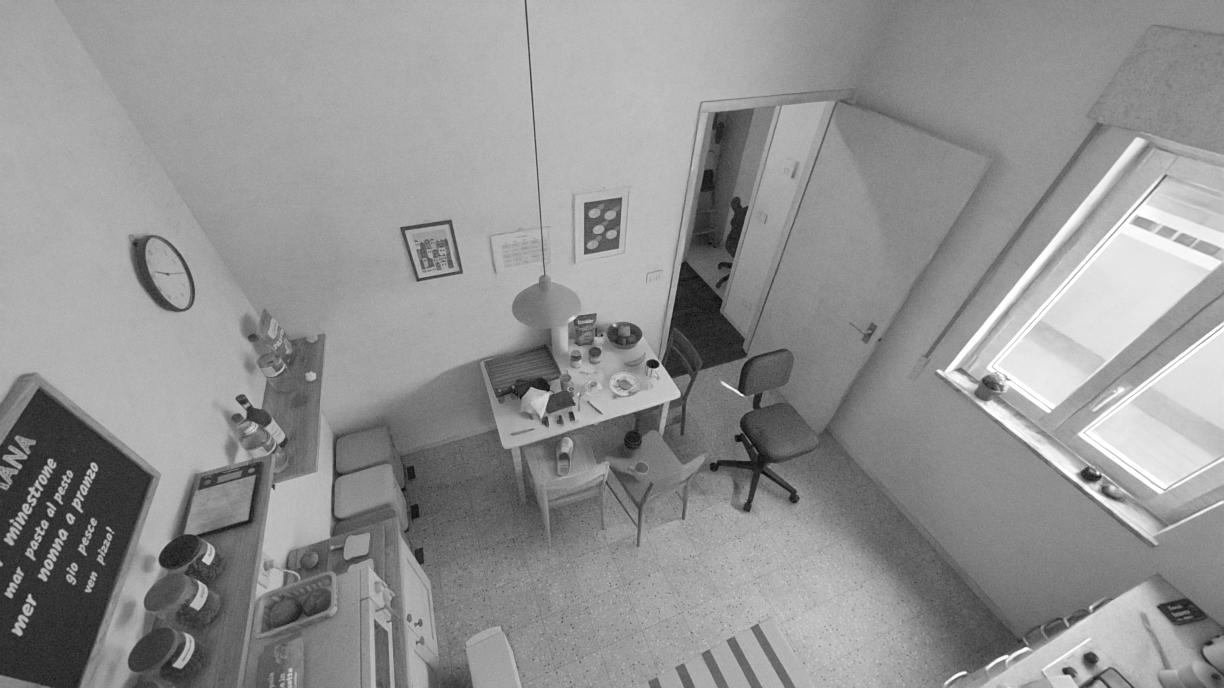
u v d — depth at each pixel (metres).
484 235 2.348
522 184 2.243
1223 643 1.626
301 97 1.704
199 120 1.641
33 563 0.880
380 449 2.751
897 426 2.912
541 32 1.849
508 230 2.380
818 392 3.342
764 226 3.644
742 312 4.198
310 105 1.730
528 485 3.088
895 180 2.414
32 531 0.892
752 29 2.155
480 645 2.040
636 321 3.212
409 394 2.881
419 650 1.954
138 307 1.377
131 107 1.553
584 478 2.315
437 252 2.308
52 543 0.925
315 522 2.254
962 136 2.183
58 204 1.176
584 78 2.025
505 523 2.890
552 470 2.670
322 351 2.250
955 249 2.333
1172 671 1.594
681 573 2.700
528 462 2.705
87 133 1.346
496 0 1.727
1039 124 1.906
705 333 4.283
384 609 1.660
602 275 2.818
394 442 3.120
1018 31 1.899
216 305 1.831
